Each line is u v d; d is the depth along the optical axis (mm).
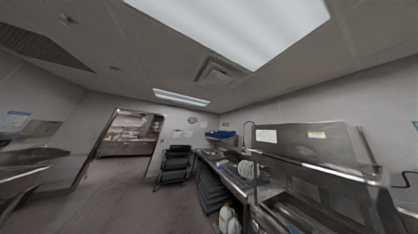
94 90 1908
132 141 3530
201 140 2816
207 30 612
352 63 783
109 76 1302
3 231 957
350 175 403
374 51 671
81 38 741
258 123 1746
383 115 715
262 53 754
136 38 706
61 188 1490
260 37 631
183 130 2630
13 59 1018
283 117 1372
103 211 1256
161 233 1046
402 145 630
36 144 1401
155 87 1547
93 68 1139
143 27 624
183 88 1507
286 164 620
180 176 1976
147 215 1246
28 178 946
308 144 550
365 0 432
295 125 635
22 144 1265
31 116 1269
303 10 482
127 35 688
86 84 1636
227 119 2813
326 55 730
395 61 731
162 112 2479
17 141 1216
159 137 2309
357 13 480
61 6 542
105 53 881
